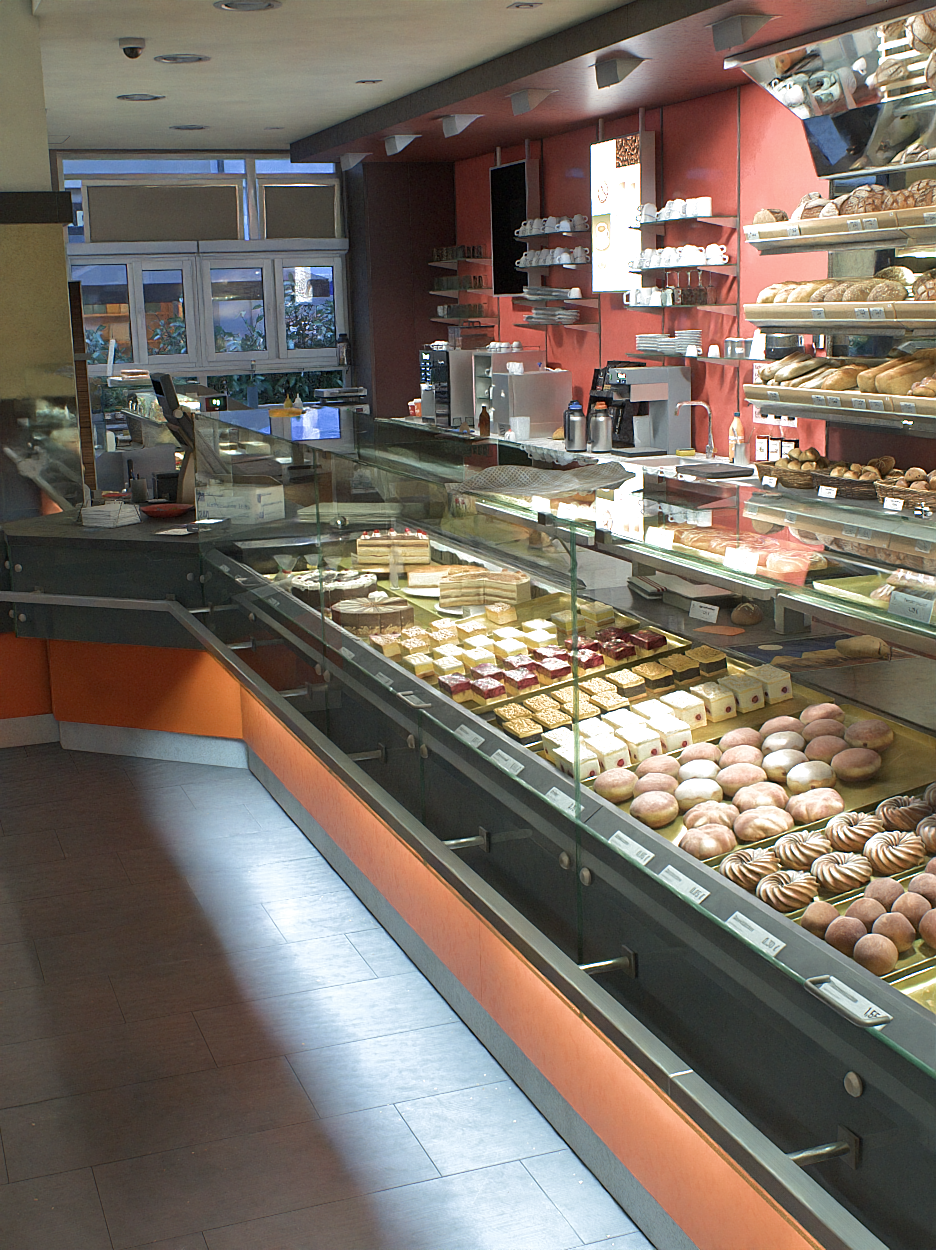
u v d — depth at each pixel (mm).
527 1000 3487
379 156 11272
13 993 4242
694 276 8667
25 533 6346
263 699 4468
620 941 2683
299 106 9361
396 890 4375
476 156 11511
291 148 11474
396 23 6678
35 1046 3931
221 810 5730
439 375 10979
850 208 6567
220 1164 3363
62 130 10203
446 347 11132
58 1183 3309
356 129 9964
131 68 7684
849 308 6484
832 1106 2091
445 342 11135
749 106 7969
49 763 6398
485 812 3258
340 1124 3511
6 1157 3417
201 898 4882
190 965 4386
